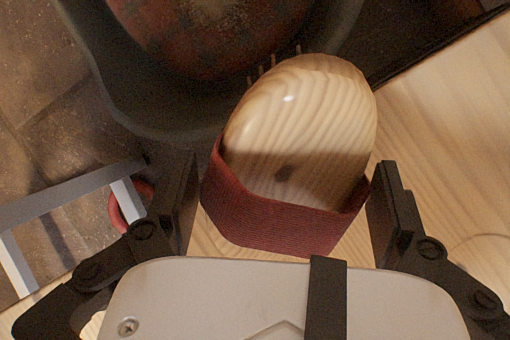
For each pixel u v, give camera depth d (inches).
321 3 32.06
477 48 8.85
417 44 31.82
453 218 9.66
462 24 23.45
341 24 23.25
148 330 4.20
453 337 4.24
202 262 4.77
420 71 9.17
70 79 38.65
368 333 4.19
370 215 7.21
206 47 31.78
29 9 38.11
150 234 5.79
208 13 31.29
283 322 4.28
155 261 4.79
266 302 4.40
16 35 38.93
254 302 4.40
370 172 9.85
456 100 9.14
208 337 4.12
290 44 33.26
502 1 21.55
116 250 5.80
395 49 32.23
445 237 9.79
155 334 4.17
